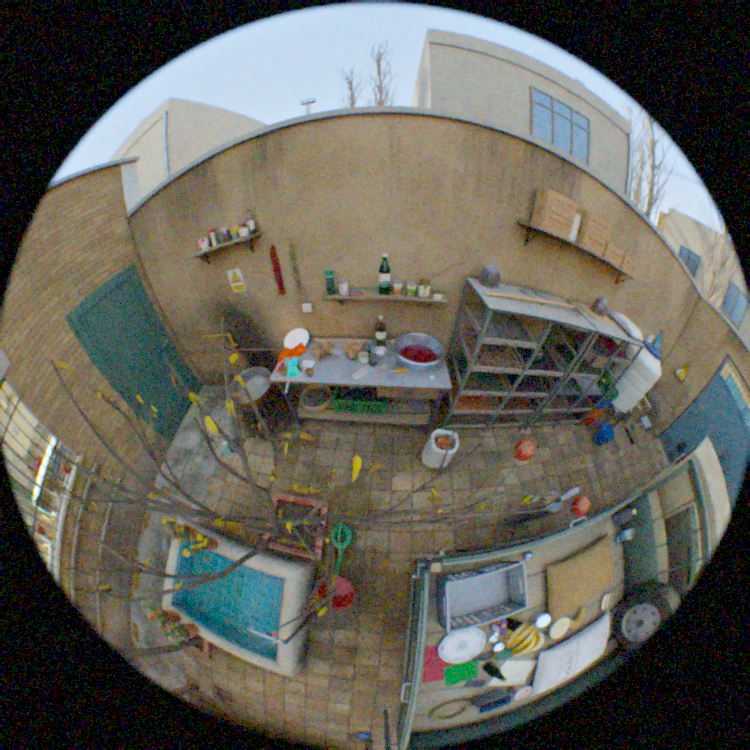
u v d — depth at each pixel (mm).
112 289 933
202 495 1604
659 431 1536
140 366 1523
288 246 1401
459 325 1810
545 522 1393
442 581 678
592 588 357
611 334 1071
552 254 1197
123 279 1047
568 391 1761
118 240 776
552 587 522
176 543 924
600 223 720
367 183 1046
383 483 1872
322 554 1366
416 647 357
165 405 1952
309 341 2004
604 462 1676
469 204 1081
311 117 612
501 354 1661
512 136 583
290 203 1139
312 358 1853
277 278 1597
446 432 1833
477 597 648
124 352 1267
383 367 1747
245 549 1092
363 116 645
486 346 1728
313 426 2316
